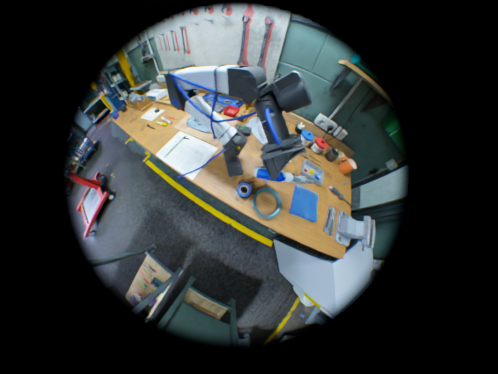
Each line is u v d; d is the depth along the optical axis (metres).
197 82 0.193
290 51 0.303
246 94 0.164
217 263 0.945
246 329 0.540
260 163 0.478
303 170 0.442
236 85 0.156
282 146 0.208
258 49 0.352
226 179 0.433
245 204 0.392
